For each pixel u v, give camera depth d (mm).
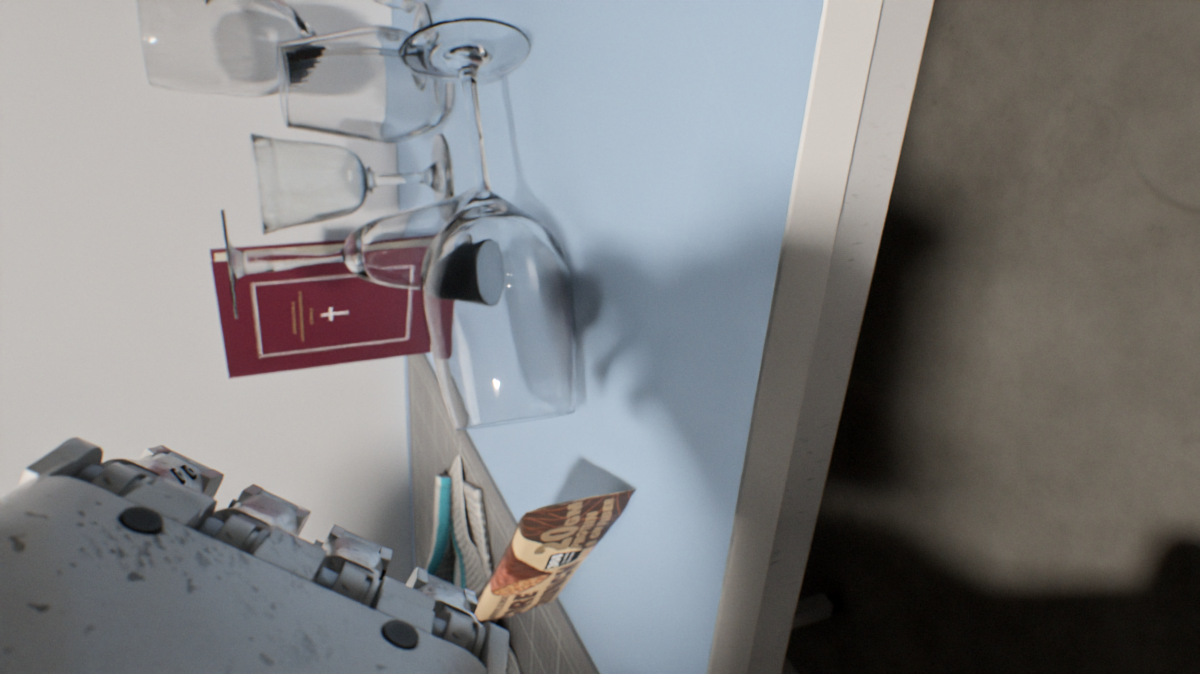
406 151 836
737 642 380
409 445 1031
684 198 346
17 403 823
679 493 383
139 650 93
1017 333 1124
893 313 1334
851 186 305
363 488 1040
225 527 131
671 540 396
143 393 872
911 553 1363
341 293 719
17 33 697
